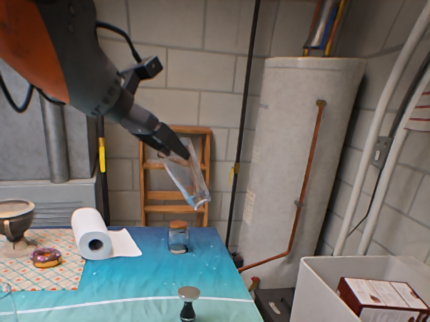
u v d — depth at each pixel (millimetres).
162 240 1304
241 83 1912
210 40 1762
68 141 1362
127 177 2107
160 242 1287
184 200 2266
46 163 1393
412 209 1482
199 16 1704
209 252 1246
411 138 1459
